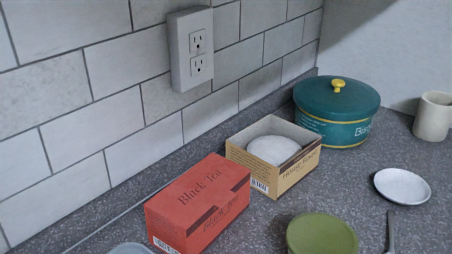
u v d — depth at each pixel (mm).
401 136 805
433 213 618
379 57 874
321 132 752
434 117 757
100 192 574
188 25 557
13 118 433
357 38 889
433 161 733
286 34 818
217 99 713
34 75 434
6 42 399
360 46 893
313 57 957
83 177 539
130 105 558
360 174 700
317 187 670
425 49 804
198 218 507
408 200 636
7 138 439
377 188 644
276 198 638
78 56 467
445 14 754
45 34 427
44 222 516
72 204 541
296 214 615
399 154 752
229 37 676
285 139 711
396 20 817
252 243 566
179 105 639
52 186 505
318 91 779
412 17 795
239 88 757
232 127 772
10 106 426
